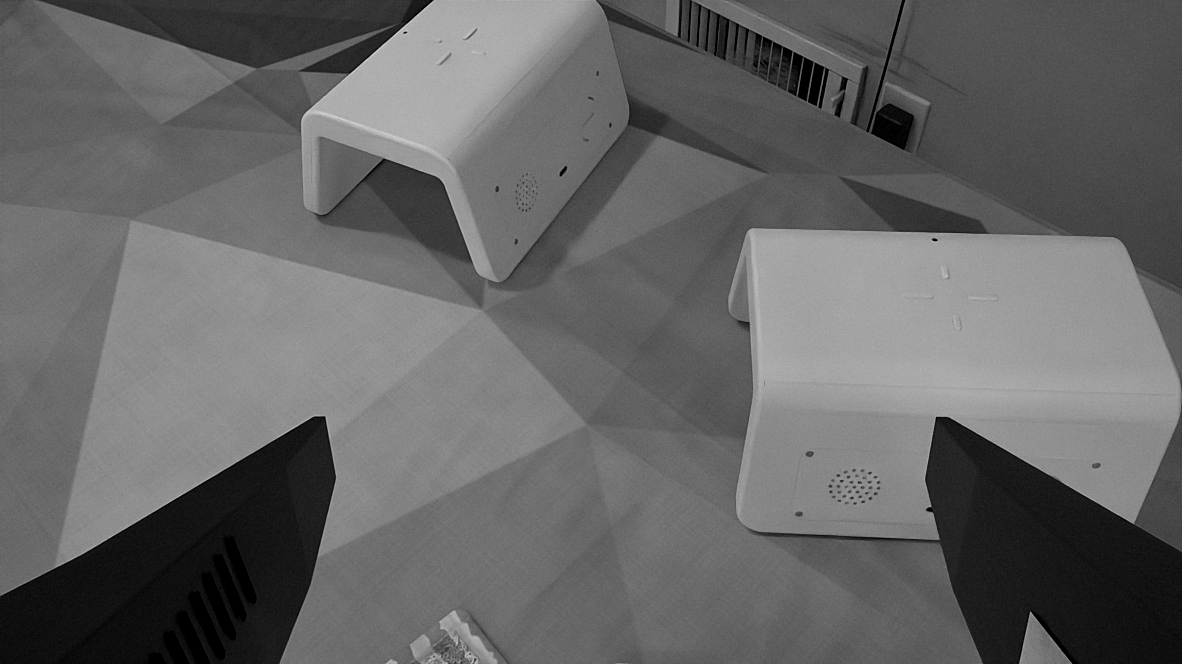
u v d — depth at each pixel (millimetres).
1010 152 1165
